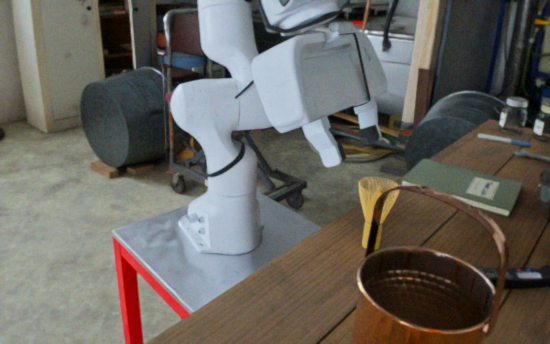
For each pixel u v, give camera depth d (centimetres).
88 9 358.8
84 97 296.3
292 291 63.3
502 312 60.1
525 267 69.8
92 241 225.7
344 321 58.2
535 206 89.1
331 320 58.3
